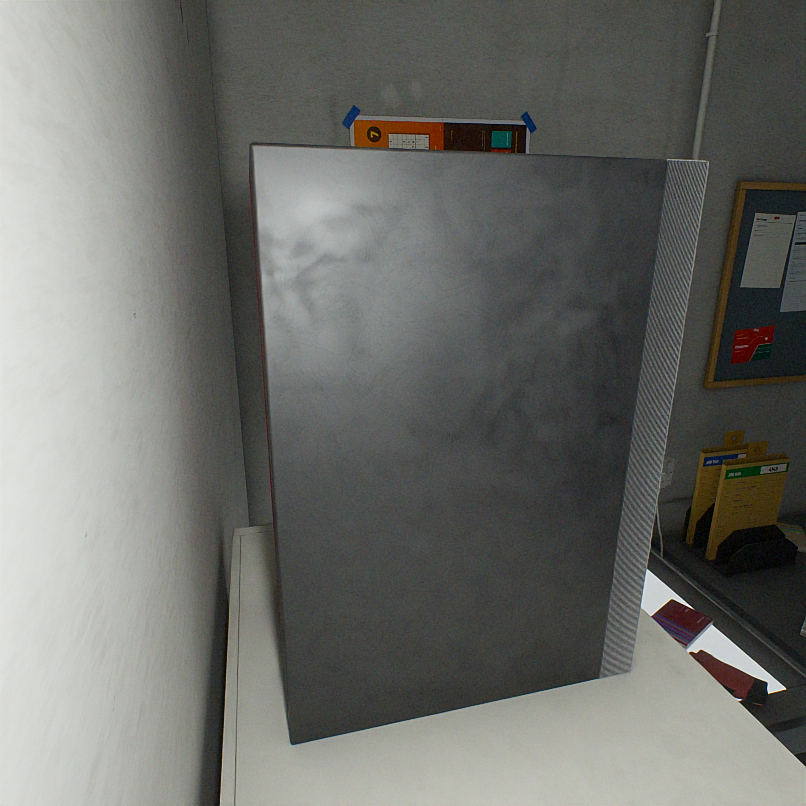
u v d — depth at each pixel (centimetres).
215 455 61.1
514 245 30.6
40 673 12.4
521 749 36.4
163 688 25.3
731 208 160.4
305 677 35.2
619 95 142.6
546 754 36.1
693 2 140.7
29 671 11.9
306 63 122.8
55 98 16.3
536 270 31.4
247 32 118.3
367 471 32.2
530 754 36.1
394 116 130.4
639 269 33.0
